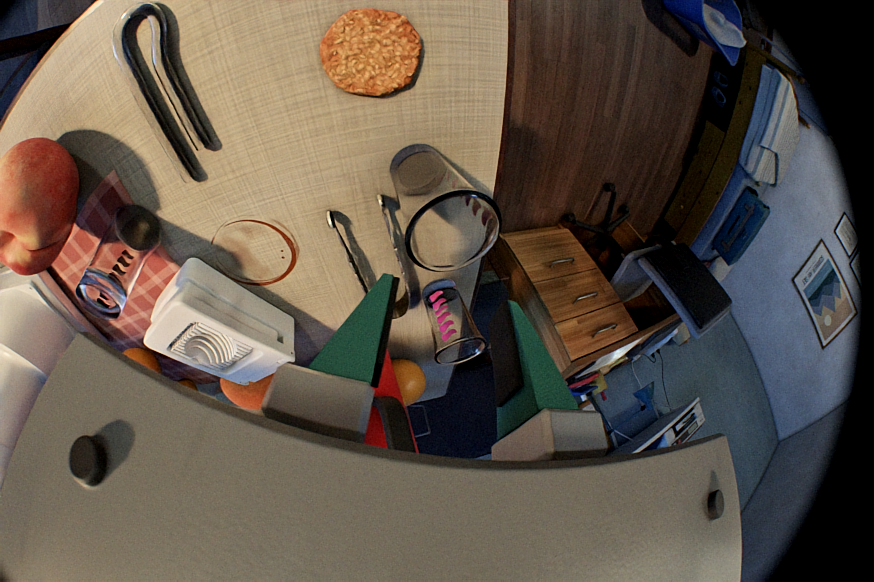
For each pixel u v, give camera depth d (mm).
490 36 100
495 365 77
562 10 416
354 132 145
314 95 121
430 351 403
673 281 655
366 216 197
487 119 146
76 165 85
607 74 585
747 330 952
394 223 207
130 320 229
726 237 751
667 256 733
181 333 196
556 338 896
